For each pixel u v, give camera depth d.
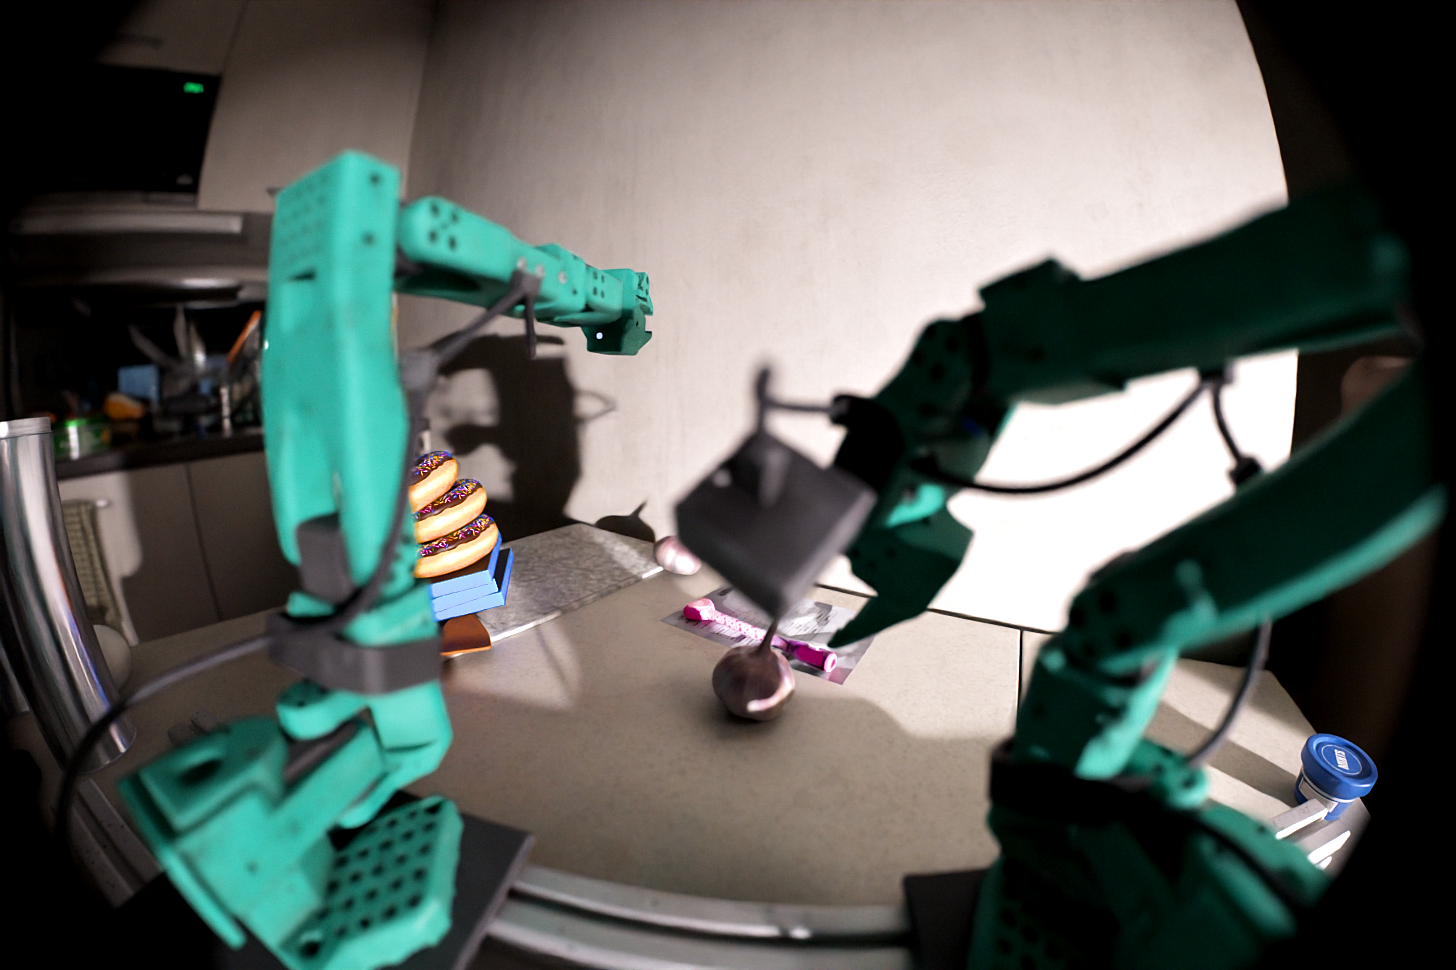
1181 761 0.080
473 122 0.870
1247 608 0.054
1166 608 0.068
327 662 0.118
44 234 0.381
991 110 0.329
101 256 0.656
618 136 0.612
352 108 0.930
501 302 0.166
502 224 0.823
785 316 0.508
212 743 0.085
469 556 0.375
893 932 0.111
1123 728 0.083
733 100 0.491
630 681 0.322
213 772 0.081
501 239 0.169
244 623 0.330
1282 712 0.172
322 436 0.116
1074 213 0.311
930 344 0.132
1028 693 0.107
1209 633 0.061
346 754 0.115
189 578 0.668
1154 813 0.075
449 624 0.363
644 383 0.650
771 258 0.505
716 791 0.219
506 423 0.888
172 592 0.634
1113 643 0.081
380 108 0.997
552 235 0.731
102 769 0.120
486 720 0.265
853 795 0.210
